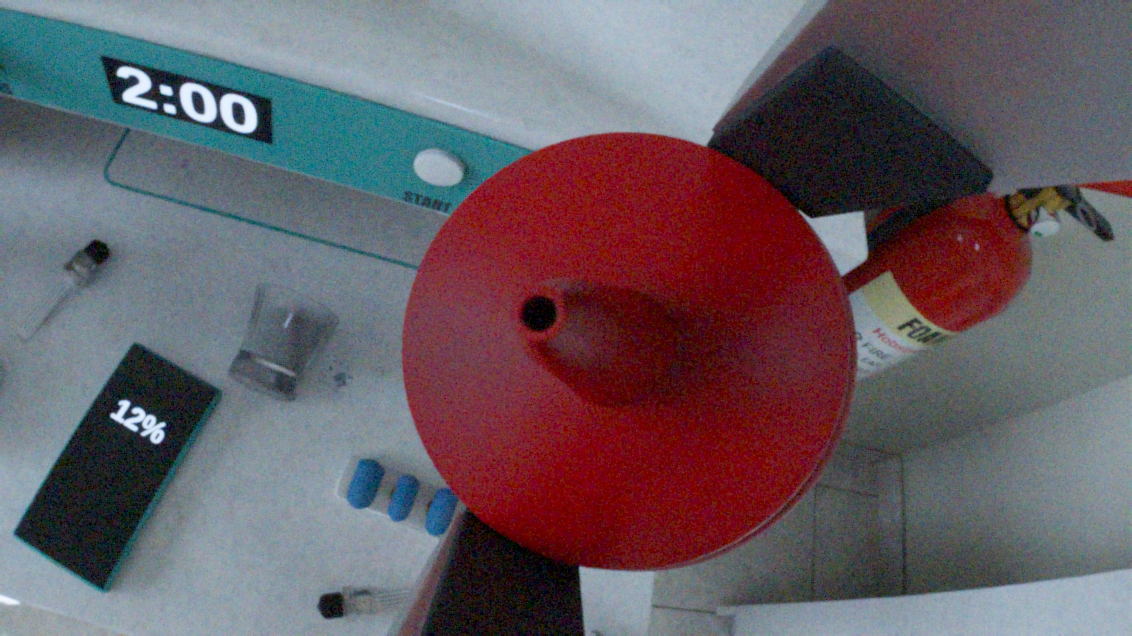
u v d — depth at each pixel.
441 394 0.069
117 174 0.422
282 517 0.384
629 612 0.437
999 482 1.172
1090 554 0.935
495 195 0.070
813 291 0.063
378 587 0.388
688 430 0.064
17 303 0.365
